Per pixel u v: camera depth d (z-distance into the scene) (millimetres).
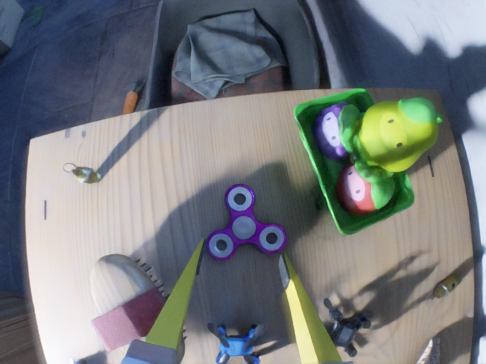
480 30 177
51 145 246
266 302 215
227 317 213
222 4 911
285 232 217
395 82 384
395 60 367
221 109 249
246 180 236
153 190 235
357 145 186
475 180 235
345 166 197
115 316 154
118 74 971
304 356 103
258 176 237
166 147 243
